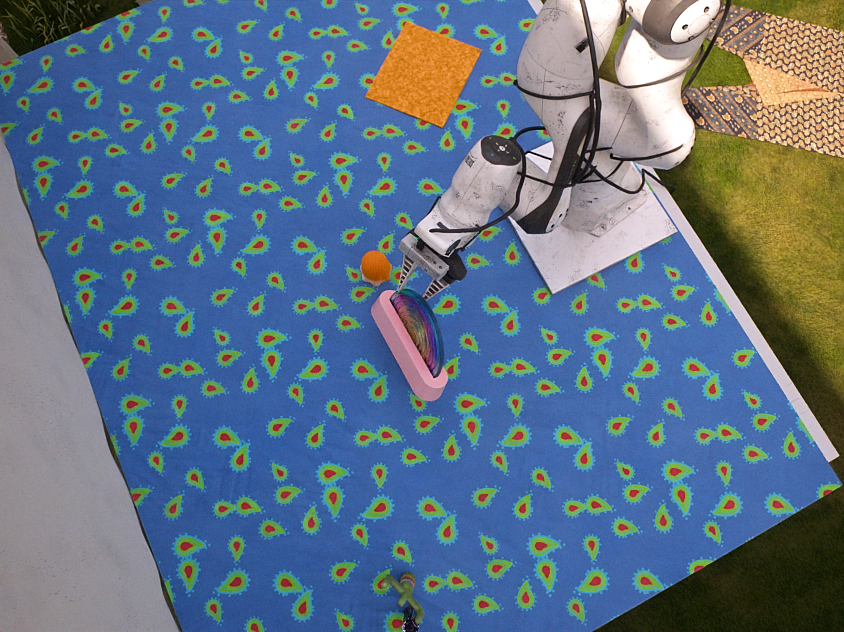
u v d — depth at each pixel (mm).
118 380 1367
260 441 1333
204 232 1458
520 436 1334
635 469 1315
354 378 1367
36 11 2666
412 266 1185
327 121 1533
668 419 1342
